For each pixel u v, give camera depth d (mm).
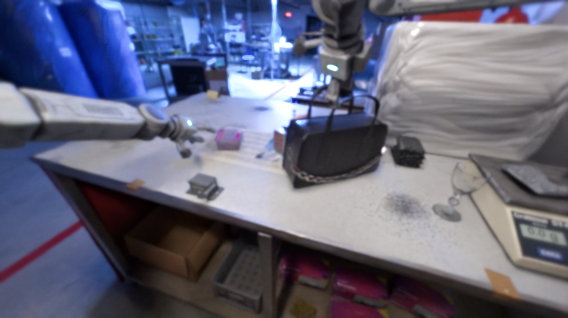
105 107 424
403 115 821
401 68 748
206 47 5302
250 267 1233
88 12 3606
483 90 709
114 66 4113
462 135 800
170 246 1342
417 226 544
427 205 612
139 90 4616
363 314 960
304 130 570
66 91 3327
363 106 2210
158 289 1132
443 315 967
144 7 9894
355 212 579
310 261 1172
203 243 1133
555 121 701
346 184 683
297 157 584
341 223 544
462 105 750
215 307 1062
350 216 565
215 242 1233
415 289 1061
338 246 485
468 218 573
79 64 3469
